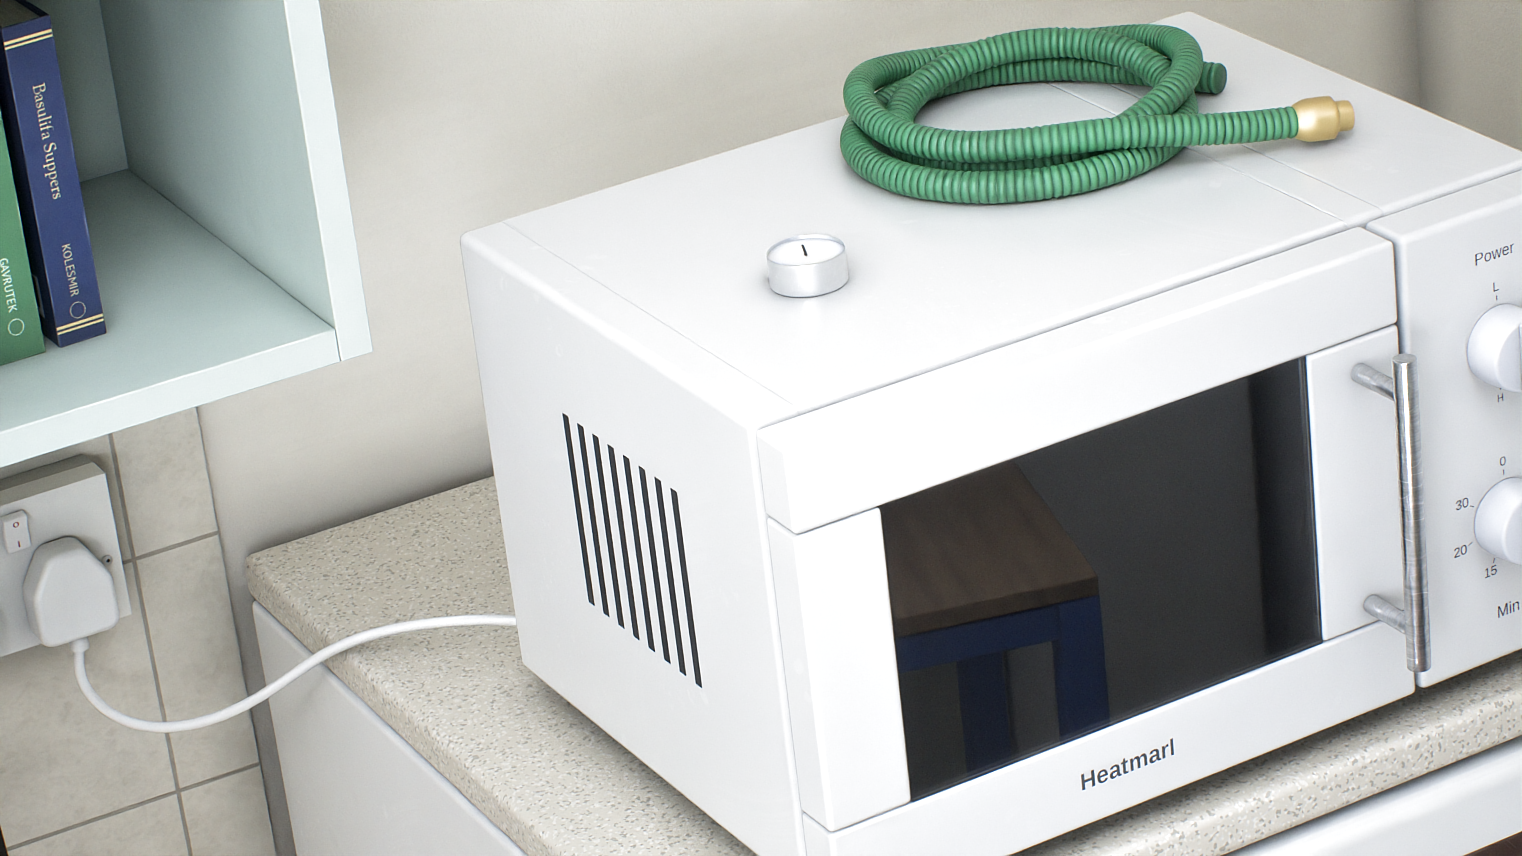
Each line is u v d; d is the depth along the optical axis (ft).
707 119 8.342
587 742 7.258
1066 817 6.698
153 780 8.187
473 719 7.378
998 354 6.439
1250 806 6.839
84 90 7.633
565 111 8.188
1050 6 8.637
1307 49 8.978
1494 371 6.758
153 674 8.114
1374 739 6.961
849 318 6.609
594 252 6.970
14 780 8.044
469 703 7.433
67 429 6.758
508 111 8.129
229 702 8.212
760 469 6.320
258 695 7.797
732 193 7.137
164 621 8.090
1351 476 6.768
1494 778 7.065
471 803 7.304
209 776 8.243
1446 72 9.042
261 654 8.142
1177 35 7.263
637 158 8.295
